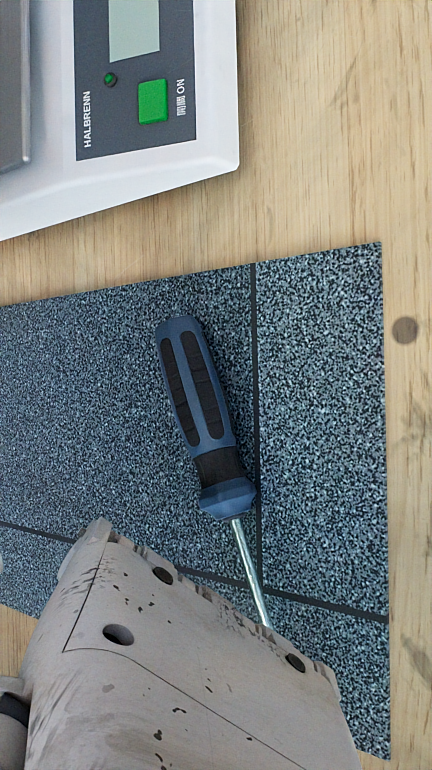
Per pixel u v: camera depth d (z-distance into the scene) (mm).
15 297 464
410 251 265
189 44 300
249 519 322
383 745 275
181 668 117
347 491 285
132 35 310
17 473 464
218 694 117
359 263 279
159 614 130
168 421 359
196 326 324
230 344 328
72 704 98
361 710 282
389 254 271
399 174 268
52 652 111
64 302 422
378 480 275
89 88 321
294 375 303
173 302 355
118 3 313
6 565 477
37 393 445
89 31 320
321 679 156
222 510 302
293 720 125
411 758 269
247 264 320
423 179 261
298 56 299
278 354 308
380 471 274
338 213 287
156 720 100
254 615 321
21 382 458
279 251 309
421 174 261
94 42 319
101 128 318
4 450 475
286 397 306
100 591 127
